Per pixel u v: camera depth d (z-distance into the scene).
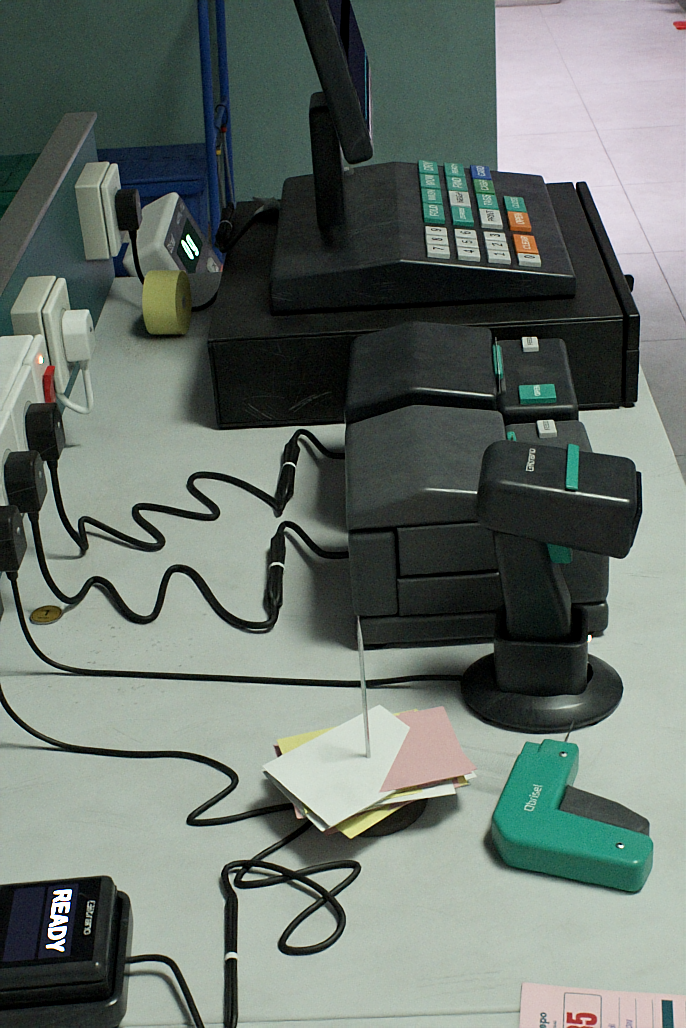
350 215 1.621
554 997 0.875
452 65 4.142
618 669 1.144
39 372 1.317
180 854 1.001
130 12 4.081
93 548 1.348
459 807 1.023
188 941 0.933
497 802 1.025
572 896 0.945
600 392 1.505
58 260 1.600
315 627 1.219
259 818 1.026
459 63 4.139
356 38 1.595
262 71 4.155
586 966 0.896
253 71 4.155
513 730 1.090
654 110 5.637
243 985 0.900
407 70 4.150
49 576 1.239
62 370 1.428
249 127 4.232
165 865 0.993
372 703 1.128
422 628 1.174
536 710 1.083
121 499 1.422
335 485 1.418
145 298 1.708
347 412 1.278
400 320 1.489
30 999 0.864
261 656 1.189
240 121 4.224
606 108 5.699
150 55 4.137
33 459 1.184
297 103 4.198
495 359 1.323
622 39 6.595
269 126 4.230
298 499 1.400
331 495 1.402
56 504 1.306
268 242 1.704
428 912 0.941
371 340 1.376
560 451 1.047
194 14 4.082
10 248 1.420
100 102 4.202
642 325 3.959
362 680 0.984
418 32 4.099
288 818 1.024
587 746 1.069
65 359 1.442
